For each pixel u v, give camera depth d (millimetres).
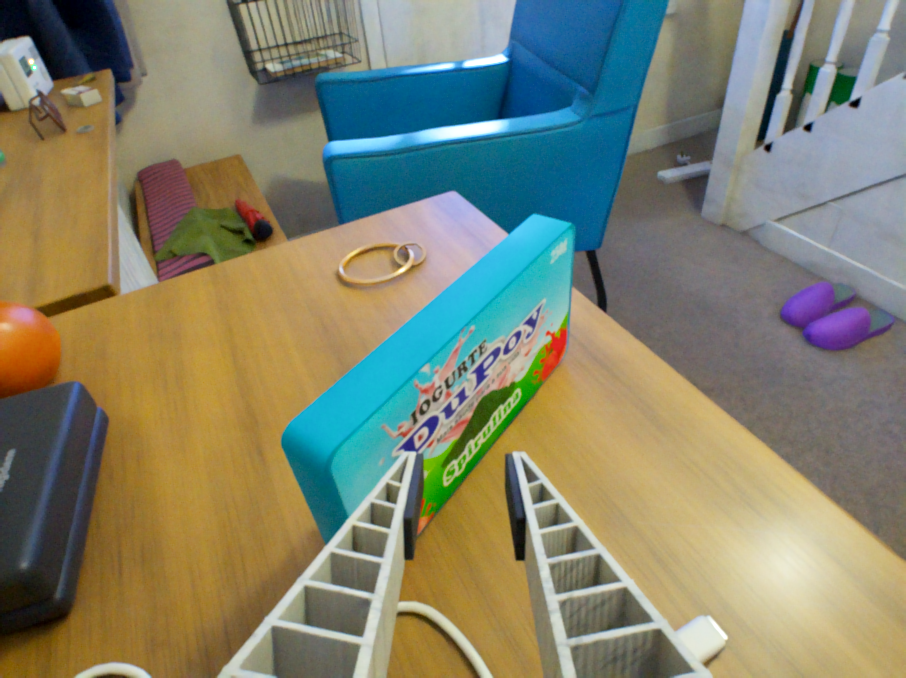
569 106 1189
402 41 1860
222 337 323
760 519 209
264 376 295
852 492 1185
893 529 1112
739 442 236
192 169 1728
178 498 239
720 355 1538
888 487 1185
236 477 245
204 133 1741
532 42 1352
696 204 2185
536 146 1127
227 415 275
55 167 569
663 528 210
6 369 267
